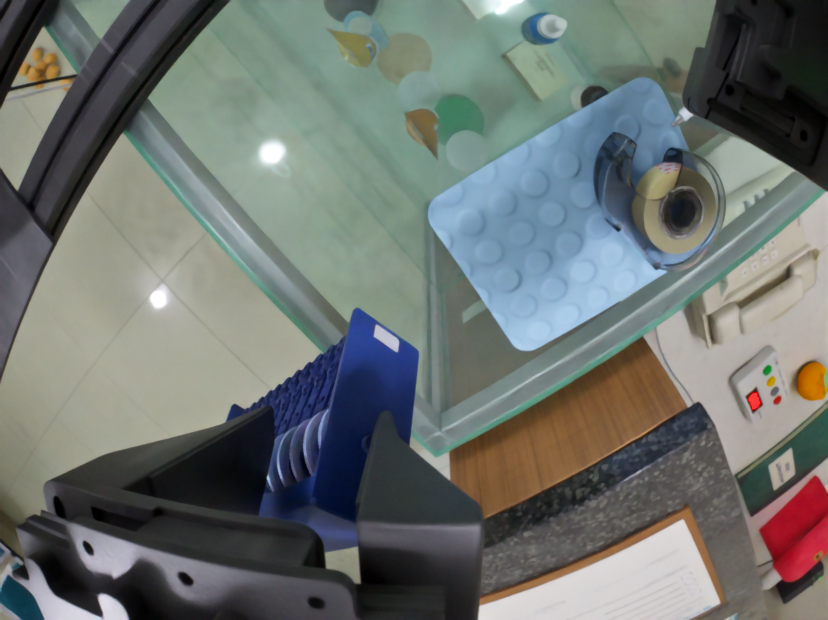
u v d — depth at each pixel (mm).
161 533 60
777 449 701
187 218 1327
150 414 1703
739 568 358
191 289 1436
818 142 98
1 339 293
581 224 289
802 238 484
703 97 103
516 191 281
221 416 1679
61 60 1071
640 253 296
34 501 2227
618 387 341
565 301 313
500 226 291
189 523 66
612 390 343
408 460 100
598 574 322
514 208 286
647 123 257
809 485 773
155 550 53
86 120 222
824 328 587
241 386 1606
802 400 659
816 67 75
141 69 212
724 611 423
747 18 82
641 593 349
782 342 599
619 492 276
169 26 201
